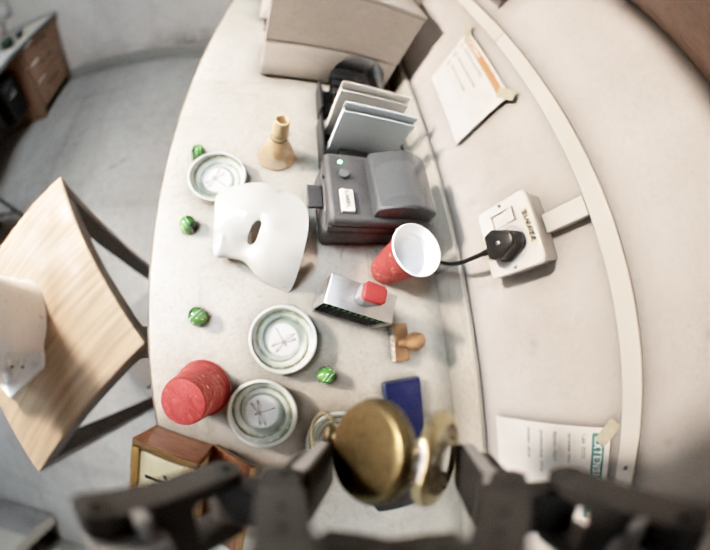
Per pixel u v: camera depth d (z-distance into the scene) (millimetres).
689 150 104
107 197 1019
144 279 1034
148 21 923
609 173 206
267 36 381
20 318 172
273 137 384
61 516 401
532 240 280
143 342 303
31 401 181
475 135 393
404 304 464
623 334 190
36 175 793
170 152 373
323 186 399
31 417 171
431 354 459
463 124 404
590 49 172
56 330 241
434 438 89
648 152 154
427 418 426
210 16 1124
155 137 1186
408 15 368
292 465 88
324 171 375
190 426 296
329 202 358
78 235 286
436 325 478
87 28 622
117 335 289
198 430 299
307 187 388
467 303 428
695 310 120
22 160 718
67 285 265
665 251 155
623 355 188
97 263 303
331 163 372
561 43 206
